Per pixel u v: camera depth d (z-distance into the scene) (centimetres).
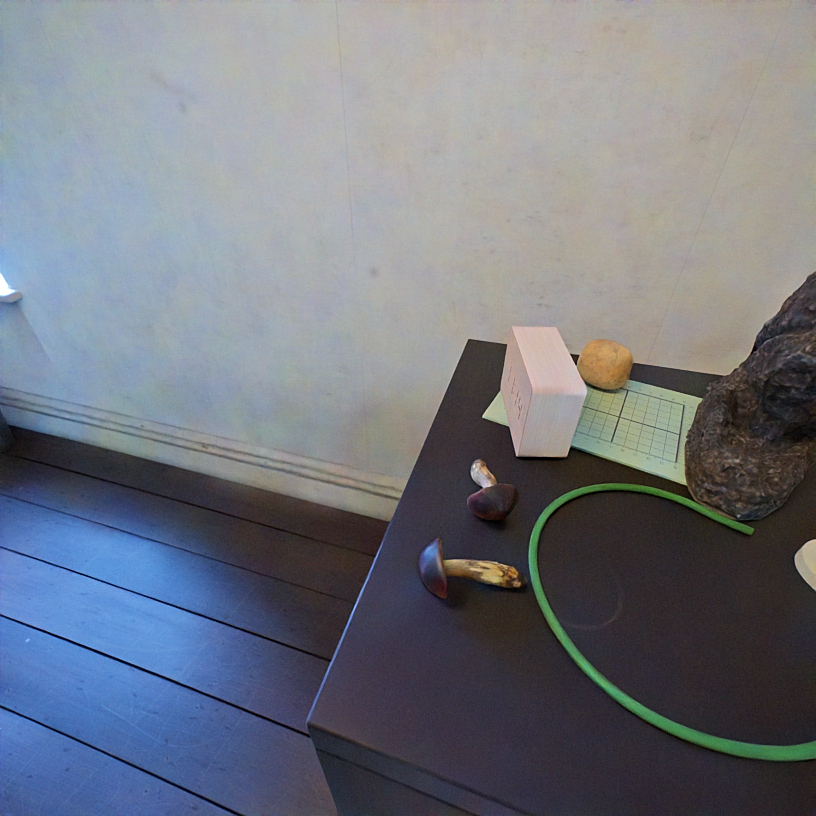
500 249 76.2
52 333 128.2
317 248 86.7
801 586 27.7
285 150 77.6
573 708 22.4
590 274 74.1
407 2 61.0
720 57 55.1
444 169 71.6
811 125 56.2
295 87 71.3
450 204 74.4
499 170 69.3
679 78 57.2
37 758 84.9
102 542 123.0
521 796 19.7
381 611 26.5
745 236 64.6
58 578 114.4
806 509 32.4
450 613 26.4
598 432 39.0
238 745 85.7
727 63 55.2
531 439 35.1
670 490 33.9
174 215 92.3
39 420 155.8
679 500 32.6
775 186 60.5
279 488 134.8
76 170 93.3
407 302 87.6
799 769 20.6
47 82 84.0
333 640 101.4
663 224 66.8
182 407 129.8
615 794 19.8
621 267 72.0
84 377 136.2
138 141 85.2
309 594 110.4
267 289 96.1
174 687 93.9
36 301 122.1
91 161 90.9
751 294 68.6
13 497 136.5
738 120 57.8
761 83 55.4
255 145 78.7
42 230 106.1
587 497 33.4
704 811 19.4
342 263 87.0
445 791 21.1
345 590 111.2
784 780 20.3
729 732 21.7
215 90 75.4
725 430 33.9
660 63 56.9
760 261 65.8
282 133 76.1
